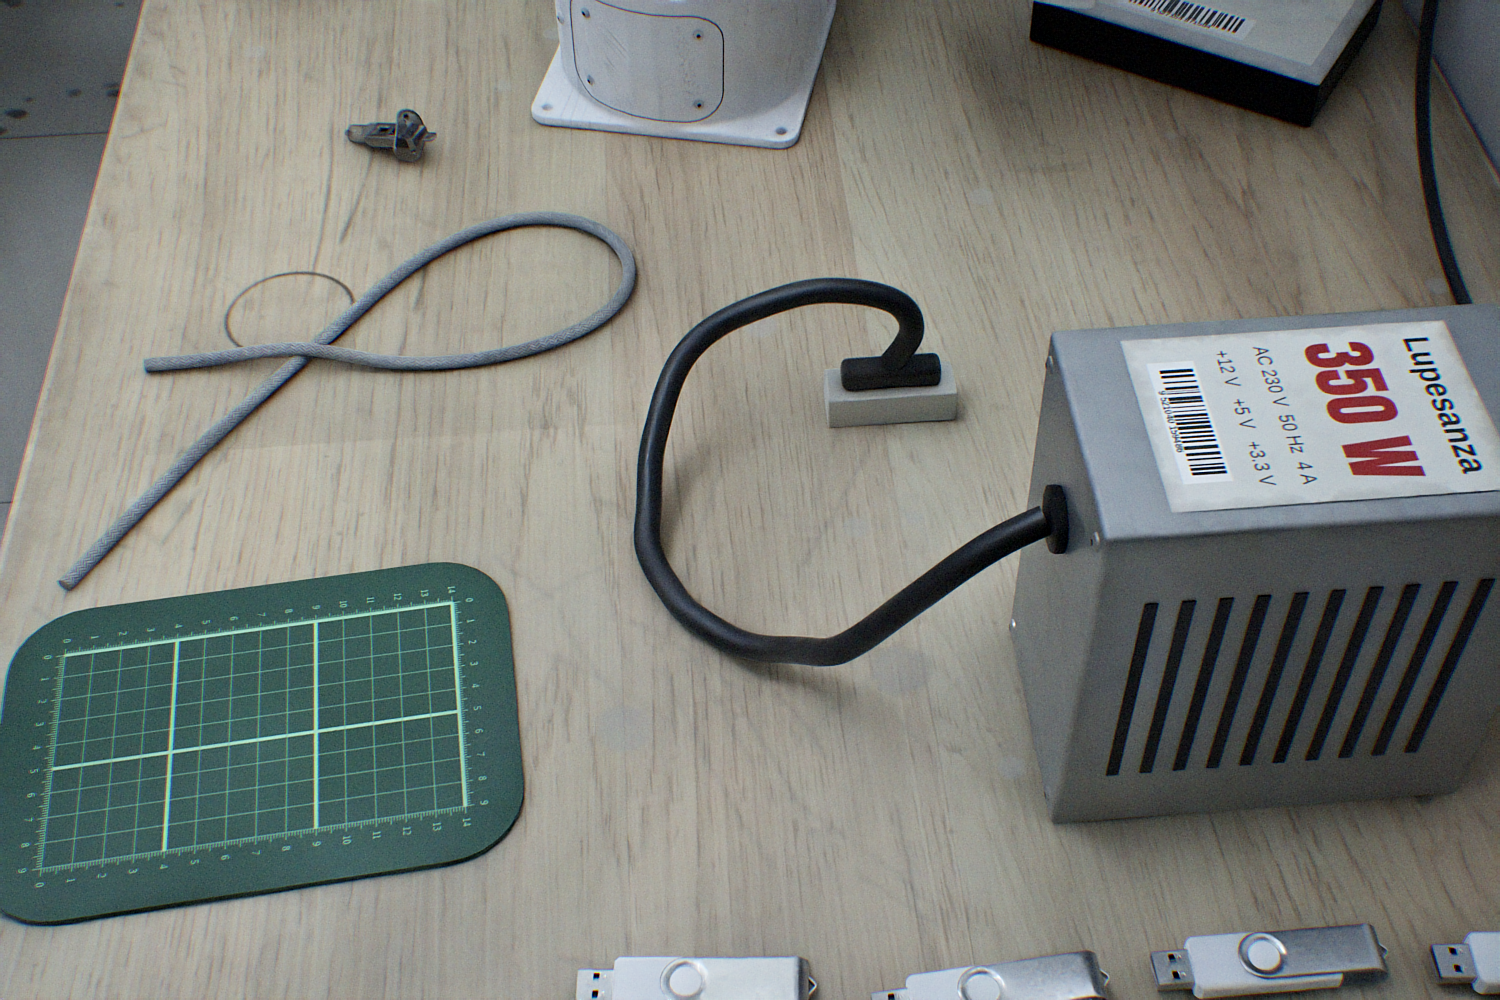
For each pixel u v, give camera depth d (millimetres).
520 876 601
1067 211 824
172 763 628
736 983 562
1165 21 877
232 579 686
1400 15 925
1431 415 528
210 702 645
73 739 635
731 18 818
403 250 811
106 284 797
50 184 2118
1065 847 606
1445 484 510
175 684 650
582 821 614
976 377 754
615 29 824
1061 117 871
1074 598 546
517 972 578
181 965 580
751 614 673
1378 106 874
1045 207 826
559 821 615
